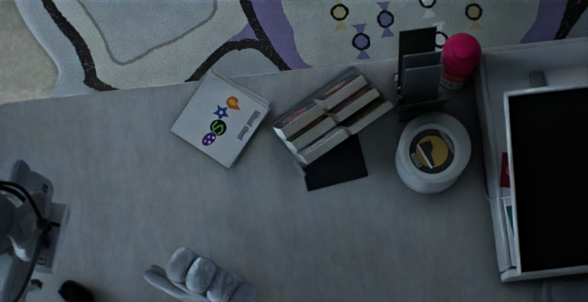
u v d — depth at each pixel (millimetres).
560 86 2274
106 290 2467
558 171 2295
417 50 2382
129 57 3427
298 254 2474
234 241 2478
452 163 2368
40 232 2136
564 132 2281
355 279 2468
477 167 2493
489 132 2403
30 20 3440
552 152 2288
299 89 2513
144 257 2474
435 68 2319
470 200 2486
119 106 2510
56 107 2510
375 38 3431
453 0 3443
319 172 2492
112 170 2495
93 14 3441
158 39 3433
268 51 3428
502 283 2467
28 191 2231
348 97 2465
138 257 2475
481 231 2479
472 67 2361
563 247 2324
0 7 3457
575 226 2317
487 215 2482
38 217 2145
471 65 2356
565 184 2300
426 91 2417
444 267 2471
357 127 2336
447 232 2479
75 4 3445
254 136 2502
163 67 3424
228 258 2474
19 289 2217
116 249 2476
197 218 2483
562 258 2328
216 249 2476
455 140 2373
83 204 2487
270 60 3425
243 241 2478
